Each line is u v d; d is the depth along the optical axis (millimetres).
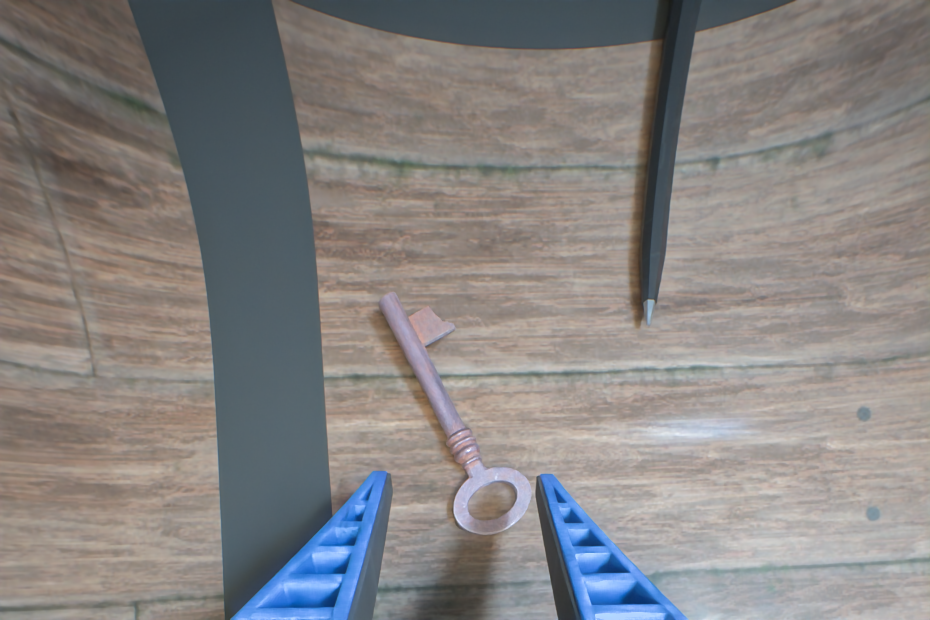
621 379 188
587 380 187
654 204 184
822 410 193
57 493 172
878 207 199
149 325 178
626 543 184
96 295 177
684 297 192
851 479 192
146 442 175
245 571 174
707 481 188
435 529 180
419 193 187
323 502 177
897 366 196
